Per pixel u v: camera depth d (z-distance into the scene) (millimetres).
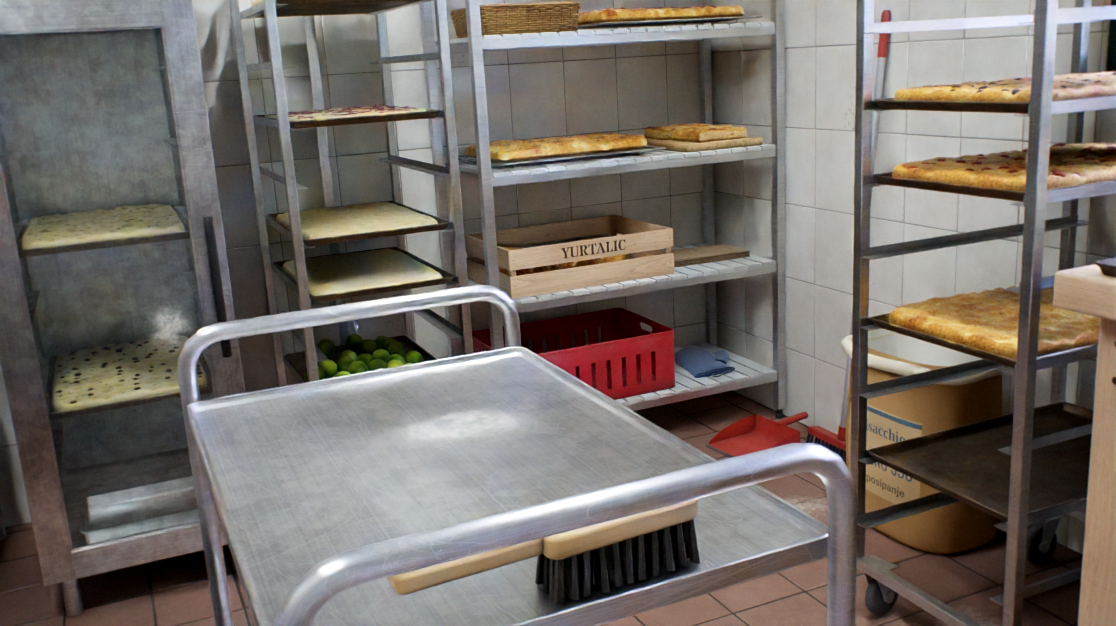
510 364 1530
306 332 2687
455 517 1024
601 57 3602
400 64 3318
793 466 850
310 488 1116
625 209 3760
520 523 756
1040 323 1992
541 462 1151
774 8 3311
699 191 3874
